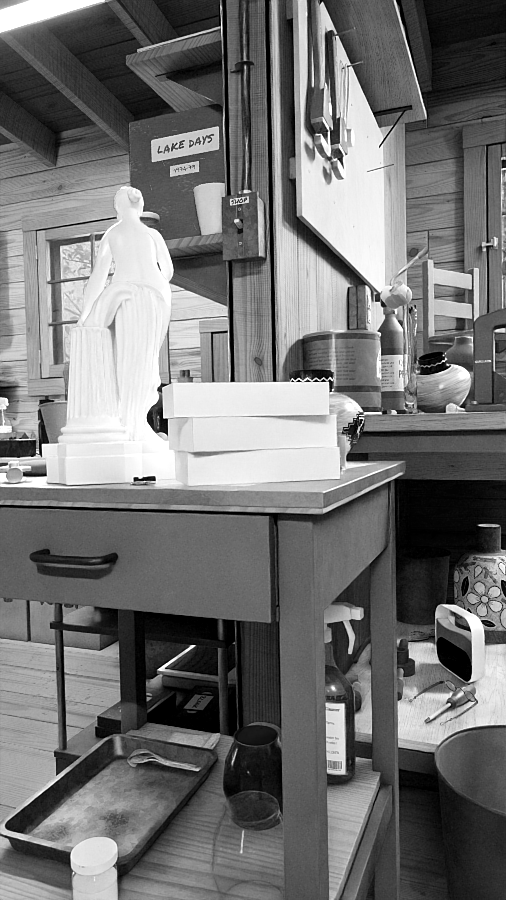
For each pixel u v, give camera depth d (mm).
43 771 1610
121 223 820
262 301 1200
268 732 1079
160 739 1181
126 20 2282
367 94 1848
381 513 1002
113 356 822
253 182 1196
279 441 730
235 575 653
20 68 2810
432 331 2306
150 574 689
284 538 646
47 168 3341
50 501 729
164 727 1261
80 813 978
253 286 1205
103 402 763
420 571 1865
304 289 1349
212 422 696
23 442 2573
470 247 2599
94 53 2704
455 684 1456
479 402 1165
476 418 1113
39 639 2580
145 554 690
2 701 2035
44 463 902
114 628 1383
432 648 1692
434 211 2660
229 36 1201
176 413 691
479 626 1433
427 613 1880
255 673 1237
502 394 1143
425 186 2669
